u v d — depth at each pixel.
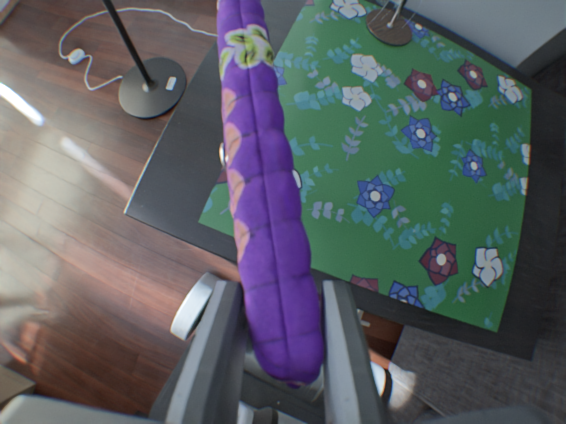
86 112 1.030
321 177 0.346
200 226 0.330
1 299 0.879
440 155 0.362
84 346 0.879
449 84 0.384
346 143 0.356
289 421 0.355
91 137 1.013
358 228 0.338
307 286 0.089
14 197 0.952
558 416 0.327
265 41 0.118
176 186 0.336
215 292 0.096
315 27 0.386
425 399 0.615
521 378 0.391
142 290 0.931
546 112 0.396
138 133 1.025
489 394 0.436
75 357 0.868
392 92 0.373
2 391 0.739
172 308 0.928
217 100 0.358
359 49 0.383
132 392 0.863
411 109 0.371
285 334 0.083
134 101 1.025
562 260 0.405
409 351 0.789
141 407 0.855
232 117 0.105
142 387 0.870
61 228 0.946
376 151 0.356
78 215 0.959
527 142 0.379
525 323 0.330
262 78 0.110
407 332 0.851
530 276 0.342
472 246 0.343
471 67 0.395
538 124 0.390
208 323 0.081
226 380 0.068
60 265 0.923
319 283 0.326
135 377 0.874
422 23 0.406
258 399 0.737
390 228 0.340
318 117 0.359
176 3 1.145
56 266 0.921
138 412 0.829
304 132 0.355
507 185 0.362
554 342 0.365
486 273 0.338
